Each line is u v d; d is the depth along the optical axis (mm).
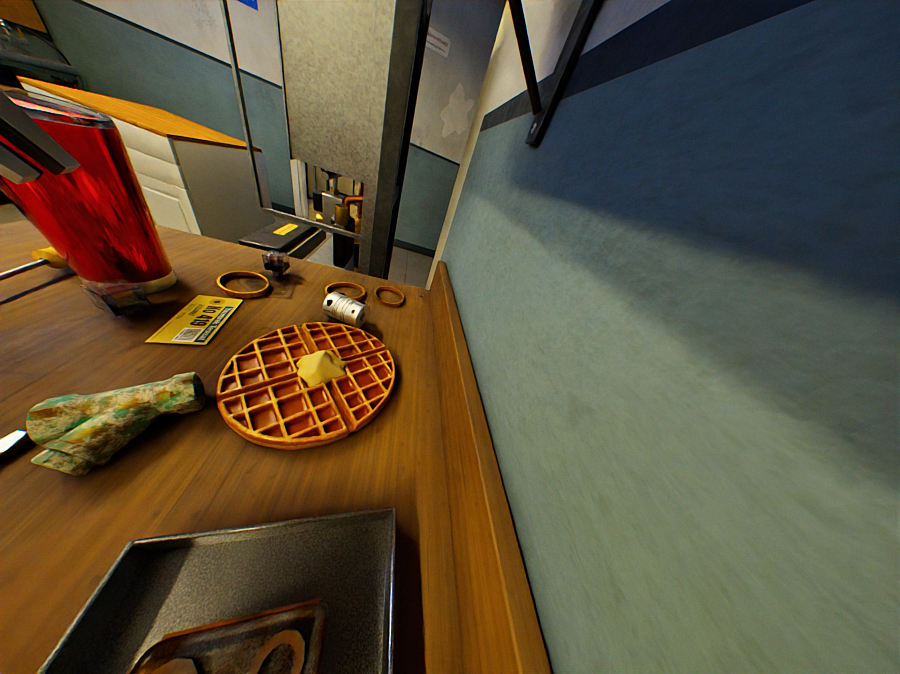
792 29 67
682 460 74
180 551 137
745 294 67
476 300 280
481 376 229
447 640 146
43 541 126
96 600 105
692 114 89
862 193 52
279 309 326
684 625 67
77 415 150
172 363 221
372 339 317
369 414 230
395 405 267
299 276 405
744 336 66
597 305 115
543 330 151
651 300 91
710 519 66
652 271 93
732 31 81
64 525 132
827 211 56
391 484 203
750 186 70
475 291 289
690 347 77
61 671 95
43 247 276
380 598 148
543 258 165
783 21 69
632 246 103
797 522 53
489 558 133
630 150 112
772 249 64
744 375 65
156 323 248
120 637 111
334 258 648
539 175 190
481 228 309
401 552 171
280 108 2183
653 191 98
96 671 103
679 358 79
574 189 146
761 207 67
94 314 233
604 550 92
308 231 796
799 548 52
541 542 122
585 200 135
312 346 281
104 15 1741
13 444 145
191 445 179
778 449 57
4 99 99
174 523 146
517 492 147
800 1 66
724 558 62
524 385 160
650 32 113
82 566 124
